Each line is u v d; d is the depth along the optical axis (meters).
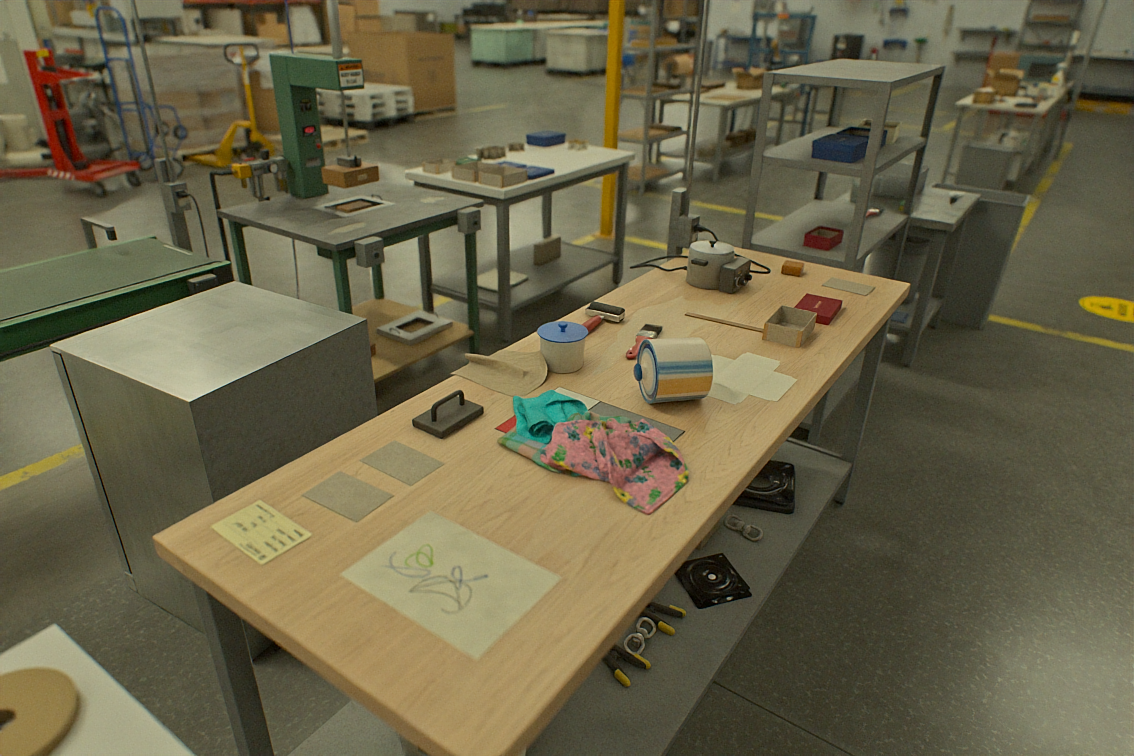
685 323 2.180
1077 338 4.387
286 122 3.379
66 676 1.056
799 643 2.281
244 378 1.889
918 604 2.438
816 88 9.494
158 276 2.548
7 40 8.067
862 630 2.333
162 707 2.034
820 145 2.843
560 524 1.350
